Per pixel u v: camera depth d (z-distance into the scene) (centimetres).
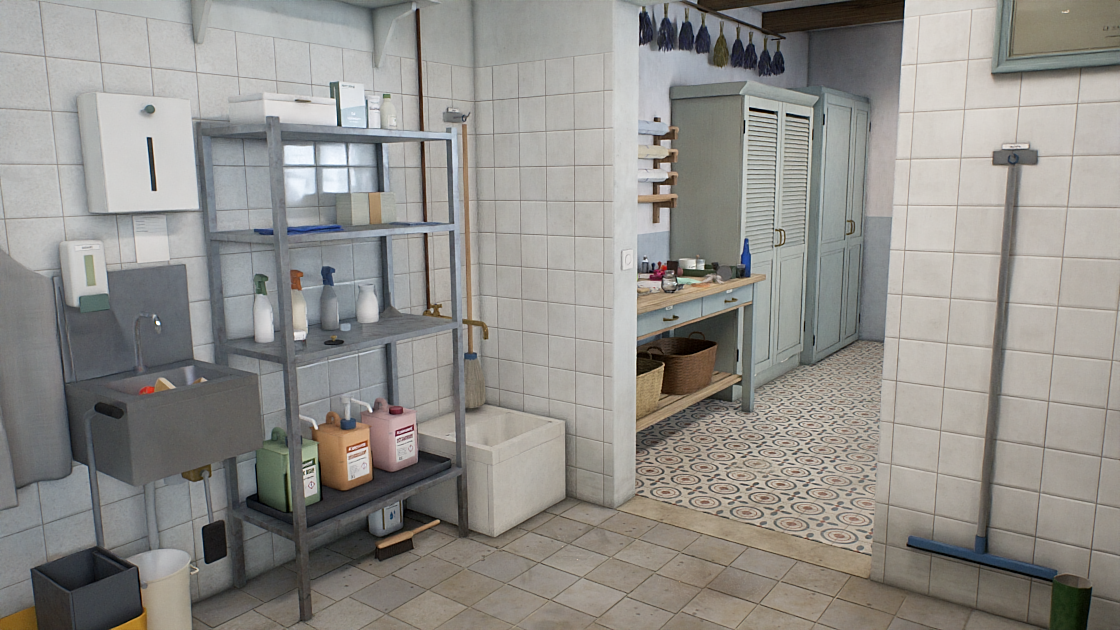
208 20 263.6
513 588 287.1
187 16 257.9
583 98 334.1
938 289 263.4
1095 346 239.8
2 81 218.5
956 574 272.7
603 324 344.2
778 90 523.8
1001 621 262.9
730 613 269.3
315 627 263.2
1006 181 247.5
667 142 518.0
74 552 245.0
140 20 246.2
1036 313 247.7
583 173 339.4
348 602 278.5
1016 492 258.1
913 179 263.1
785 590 283.9
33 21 223.1
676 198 503.0
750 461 412.8
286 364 251.9
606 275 339.8
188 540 274.9
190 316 268.0
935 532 274.8
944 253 260.8
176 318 262.8
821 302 623.7
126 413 217.0
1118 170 230.5
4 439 212.5
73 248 229.0
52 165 230.3
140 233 251.8
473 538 327.2
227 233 261.4
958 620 263.9
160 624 241.8
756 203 520.3
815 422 477.2
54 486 238.7
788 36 665.8
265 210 287.1
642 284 443.8
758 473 396.0
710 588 285.9
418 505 352.6
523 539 326.0
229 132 252.4
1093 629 250.7
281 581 293.5
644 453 426.2
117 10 240.6
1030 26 237.1
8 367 224.4
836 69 694.6
